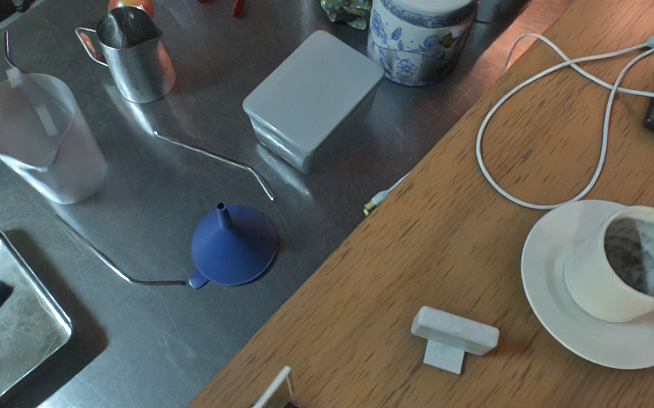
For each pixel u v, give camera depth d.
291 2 0.948
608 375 0.455
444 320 0.431
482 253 0.498
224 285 0.741
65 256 0.757
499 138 0.547
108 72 0.885
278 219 0.783
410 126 0.848
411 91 0.875
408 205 0.516
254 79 0.881
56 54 0.898
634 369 0.457
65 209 0.786
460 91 0.875
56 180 0.805
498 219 0.511
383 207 0.515
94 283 0.742
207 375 0.695
